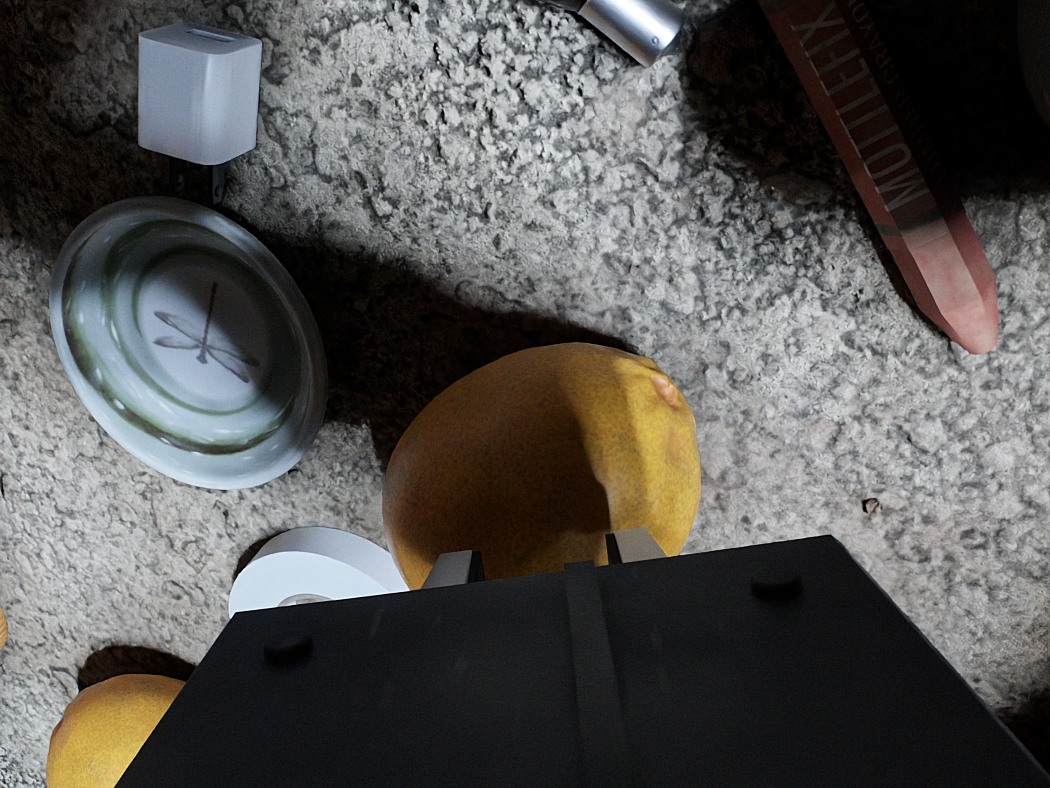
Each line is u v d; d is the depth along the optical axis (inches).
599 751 3.26
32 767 18.23
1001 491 10.42
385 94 10.38
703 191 9.91
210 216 10.58
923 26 8.68
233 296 11.64
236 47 10.00
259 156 11.13
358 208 11.05
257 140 11.04
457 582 7.42
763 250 10.00
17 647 16.63
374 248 11.21
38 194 12.22
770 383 10.60
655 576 4.92
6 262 12.86
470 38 9.87
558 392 9.17
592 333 10.96
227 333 11.90
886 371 10.17
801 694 3.62
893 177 8.64
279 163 11.10
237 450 12.38
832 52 8.33
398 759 3.57
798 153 9.47
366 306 11.58
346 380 12.14
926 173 8.61
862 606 4.25
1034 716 11.54
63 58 11.24
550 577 5.11
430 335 11.52
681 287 10.44
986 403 10.03
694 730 3.49
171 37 9.89
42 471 14.44
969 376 9.95
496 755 3.51
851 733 3.32
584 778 3.29
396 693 4.08
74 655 16.25
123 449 13.78
